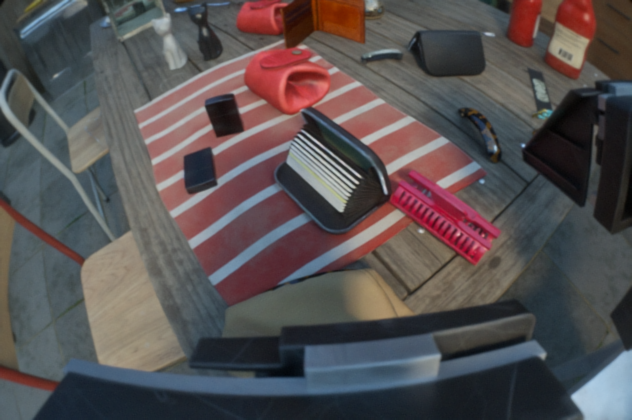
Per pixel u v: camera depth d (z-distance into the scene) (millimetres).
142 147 431
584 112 133
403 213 328
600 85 114
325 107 428
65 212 1387
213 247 327
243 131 415
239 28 588
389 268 308
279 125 417
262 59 404
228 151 400
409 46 480
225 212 350
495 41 526
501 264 289
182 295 303
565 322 892
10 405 815
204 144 412
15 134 1914
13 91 652
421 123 394
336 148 362
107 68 623
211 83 494
